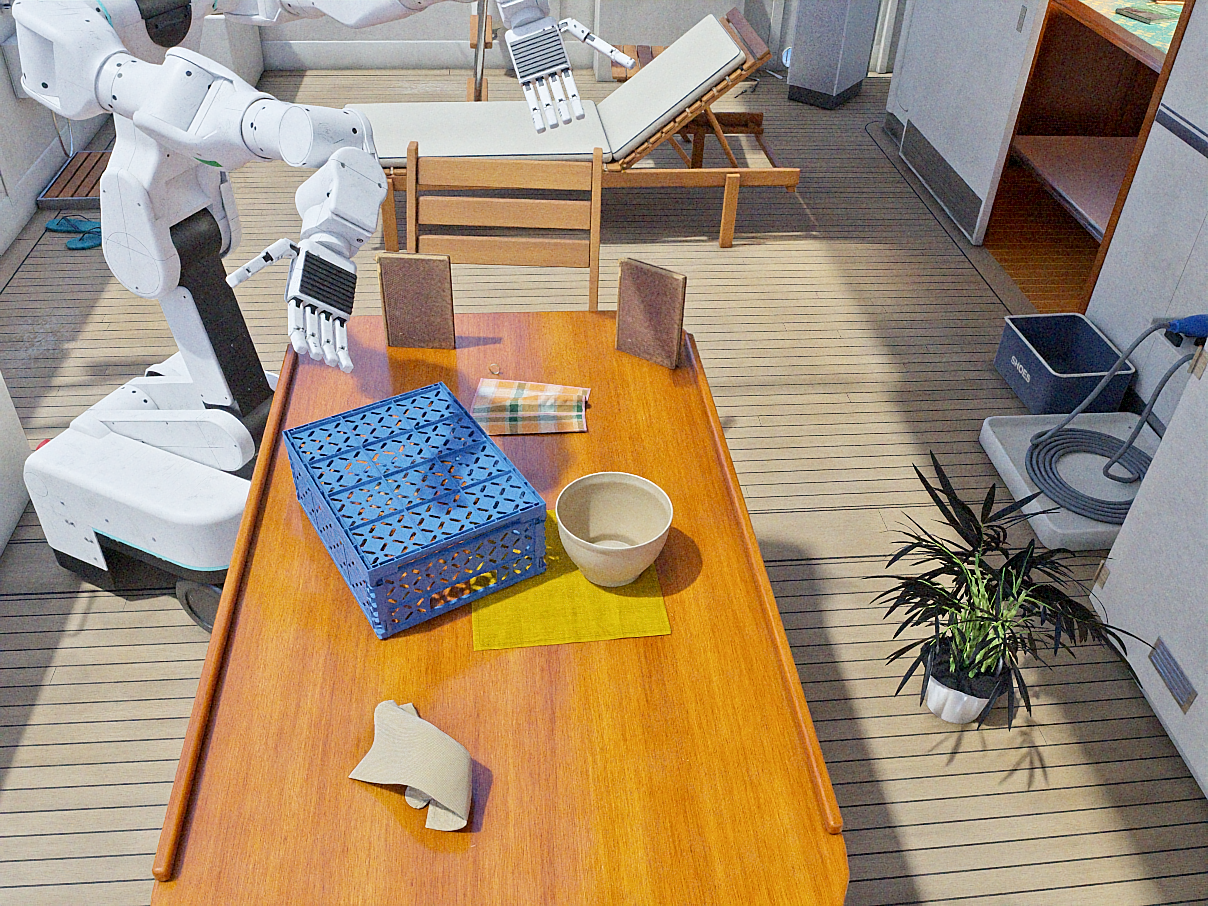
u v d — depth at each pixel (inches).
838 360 130.00
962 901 73.73
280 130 51.14
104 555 96.99
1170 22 138.40
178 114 55.08
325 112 50.45
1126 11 139.33
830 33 193.13
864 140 189.63
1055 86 172.23
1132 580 85.37
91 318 131.37
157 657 88.54
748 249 153.04
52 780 78.55
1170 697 80.66
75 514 87.23
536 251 95.25
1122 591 86.85
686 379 73.46
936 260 152.75
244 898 42.14
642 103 148.45
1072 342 130.29
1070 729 86.14
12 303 133.64
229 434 82.44
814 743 48.33
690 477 64.85
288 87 200.72
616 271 146.11
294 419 68.04
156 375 98.20
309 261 48.14
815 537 103.81
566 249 95.26
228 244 80.30
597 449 66.73
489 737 48.96
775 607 55.17
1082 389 118.53
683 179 146.44
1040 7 134.43
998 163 147.97
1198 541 76.82
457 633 54.00
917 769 82.56
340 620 54.38
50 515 89.22
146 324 130.69
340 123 50.79
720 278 145.67
